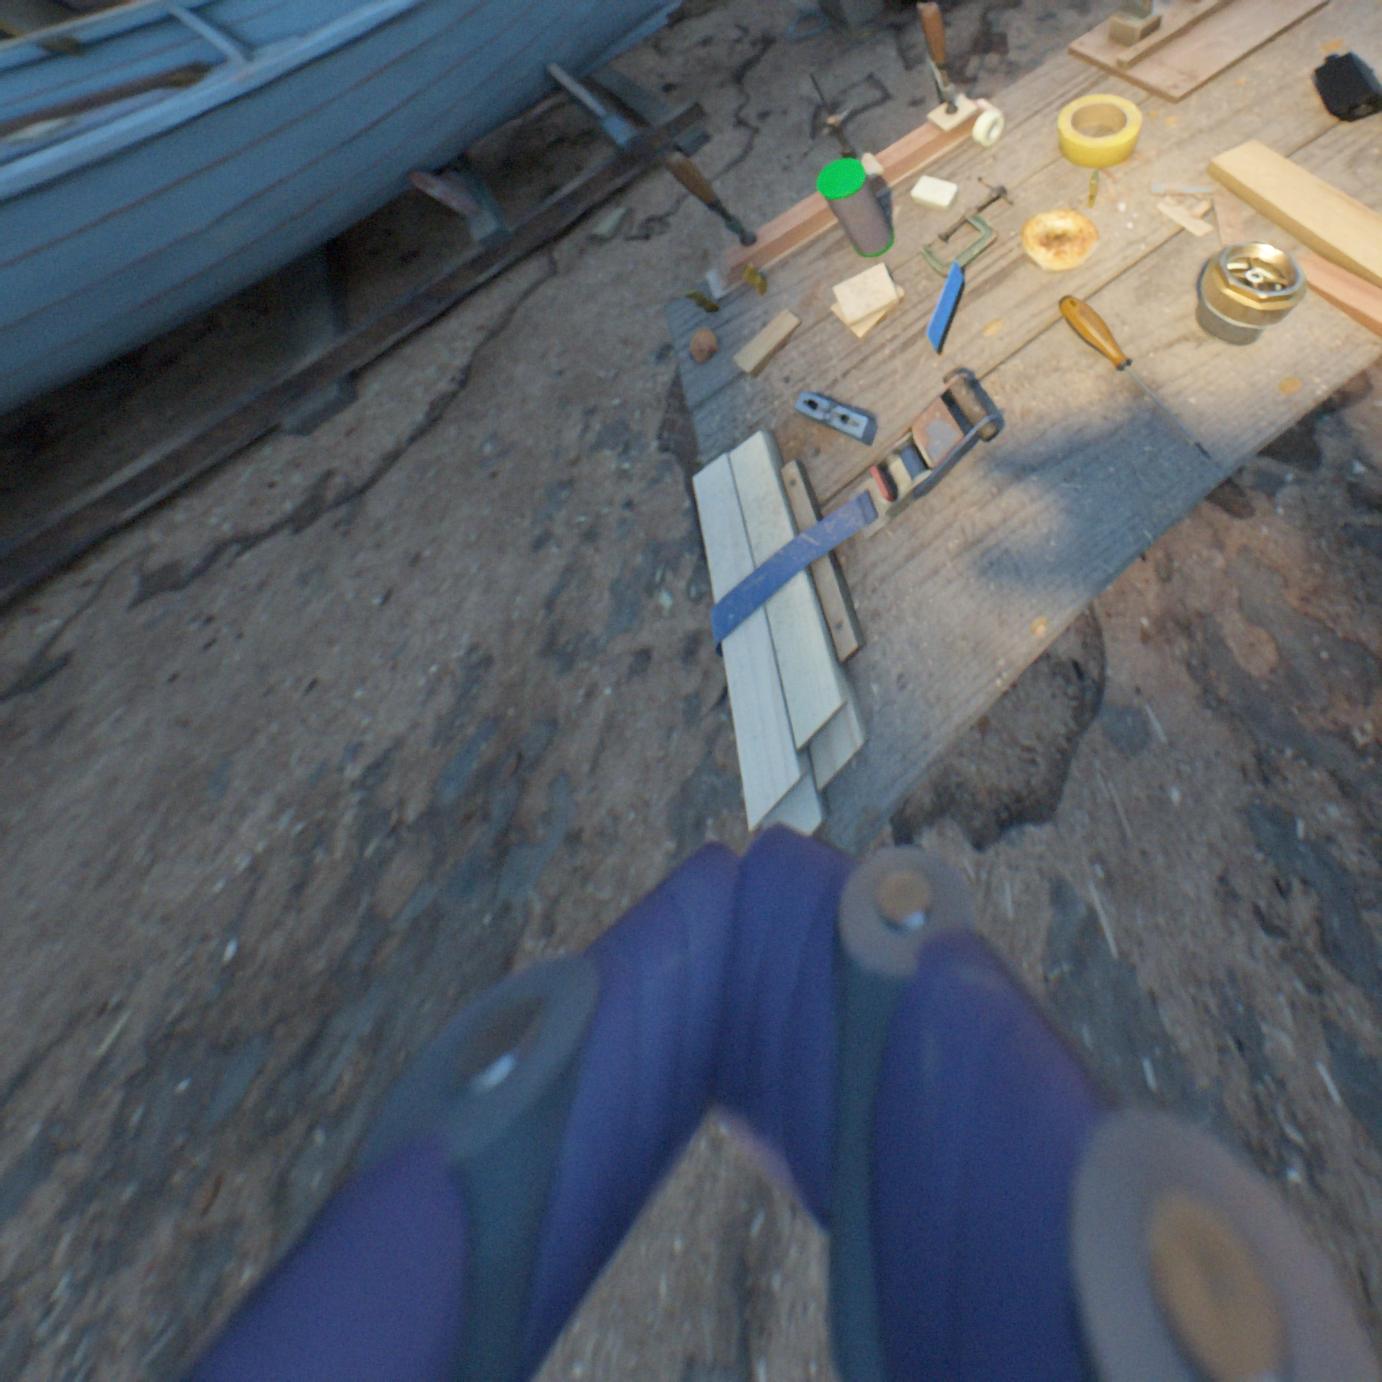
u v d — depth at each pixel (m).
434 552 1.447
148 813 1.286
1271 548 1.008
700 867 0.088
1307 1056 0.762
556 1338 0.067
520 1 1.835
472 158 2.819
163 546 1.687
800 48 2.738
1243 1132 0.749
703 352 0.647
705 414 0.618
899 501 0.473
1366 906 0.803
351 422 1.798
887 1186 0.063
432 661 1.285
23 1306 0.981
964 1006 0.067
